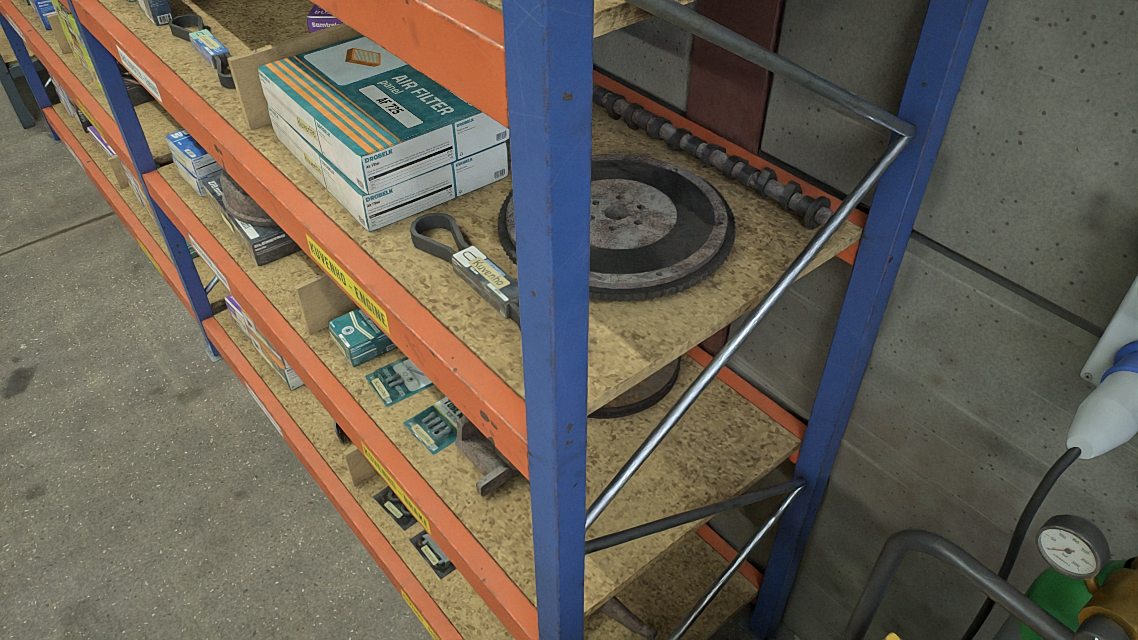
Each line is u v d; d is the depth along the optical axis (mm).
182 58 1429
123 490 2009
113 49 1545
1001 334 1030
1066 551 695
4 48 3243
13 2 2686
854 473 1357
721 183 1136
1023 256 962
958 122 952
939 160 992
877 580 882
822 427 1284
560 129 546
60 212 2861
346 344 1445
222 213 1754
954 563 782
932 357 1129
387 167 1014
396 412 1393
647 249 981
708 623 1603
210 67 1403
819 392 1254
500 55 546
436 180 1076
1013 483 1116
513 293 934
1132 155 824
